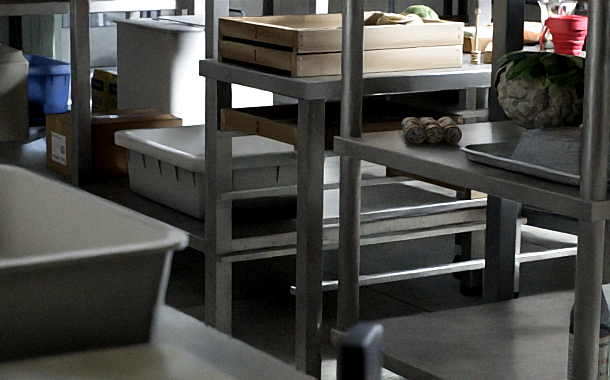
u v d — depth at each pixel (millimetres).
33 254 1072
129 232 959
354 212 2848
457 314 3014
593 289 2323
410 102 7116
